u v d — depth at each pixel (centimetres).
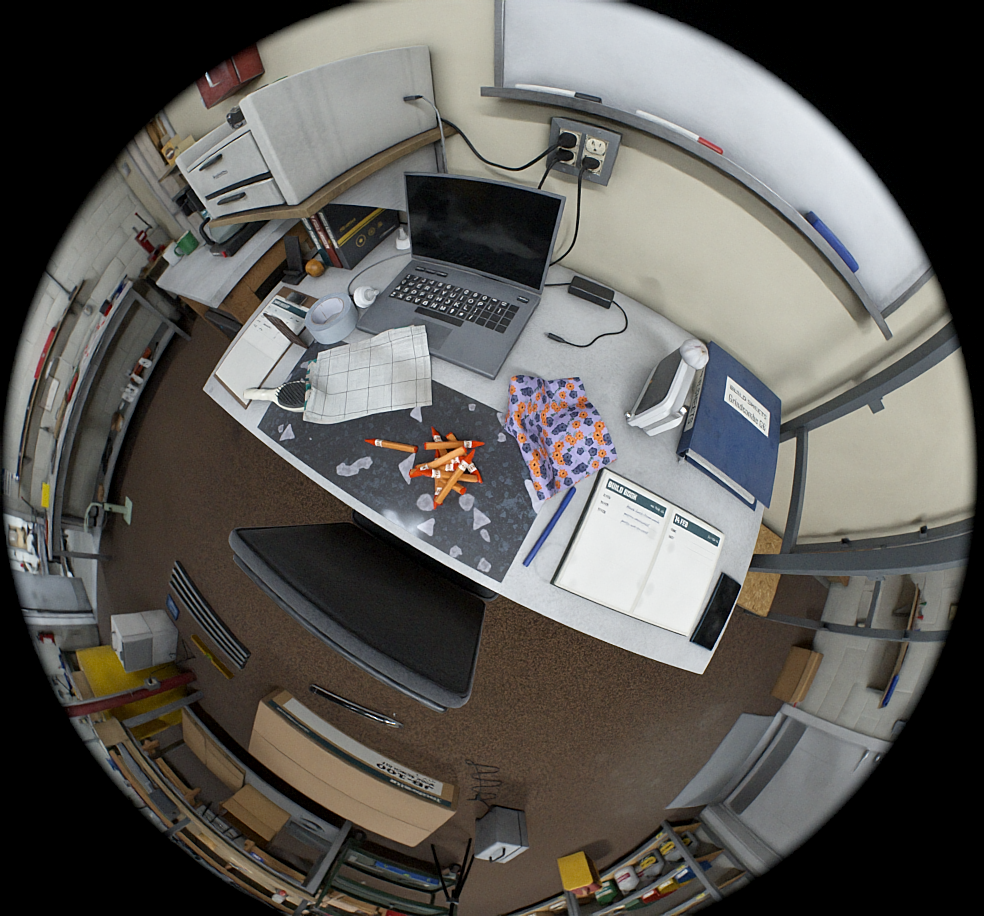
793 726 73.8
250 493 123.9
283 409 52.3
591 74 12.6
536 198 35.9
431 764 96.7
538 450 45.8
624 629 44.0
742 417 47.0
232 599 112.1
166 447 130.1
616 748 97.3
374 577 50.1
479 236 47.2
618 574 44.7
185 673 91.0
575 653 110.0
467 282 56.4
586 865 57.3
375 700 104.6
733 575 45.2
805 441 43.7
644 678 106.0
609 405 52.1
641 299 57.1
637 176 30.0
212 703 94.7
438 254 54.6
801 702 76.7
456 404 52.0
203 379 139.8
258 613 111.4
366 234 56.0
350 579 43.7
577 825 82.5
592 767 95.0
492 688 107.0
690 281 44.6
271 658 106.5
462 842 79.6
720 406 47.4
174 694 79.9
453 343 53.0
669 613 43.0
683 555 45.1
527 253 47.1
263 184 19.6
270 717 82.0
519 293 55.6
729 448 45.6
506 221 42.2
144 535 116.5
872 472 36.1
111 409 113.2
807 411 43.5
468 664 37.9
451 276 56.8
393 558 63.3
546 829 82.7
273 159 15.5
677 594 43.7
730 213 25.6
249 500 123.2
